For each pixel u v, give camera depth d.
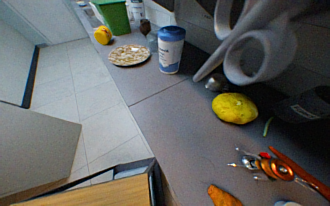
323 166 0.236
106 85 1.621
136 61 0.477
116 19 0.619
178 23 0.622
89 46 2.440
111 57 0.499
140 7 0.702
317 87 0.251
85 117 1.277
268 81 0.392
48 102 1.427
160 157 0.251
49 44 2.454
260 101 0.350
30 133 0.711
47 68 1.917
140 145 1.069
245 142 0.270
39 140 0.754
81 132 1.160
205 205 0.199
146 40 0.653
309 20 0.254
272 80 0.380
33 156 0.698
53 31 2.325
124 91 0.386
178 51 0.341
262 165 0.181
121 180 0.303
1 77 1.273
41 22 2.132
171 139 0.276
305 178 0.212
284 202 0.196
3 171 0.556
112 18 0.604
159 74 0.445
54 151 0.838
